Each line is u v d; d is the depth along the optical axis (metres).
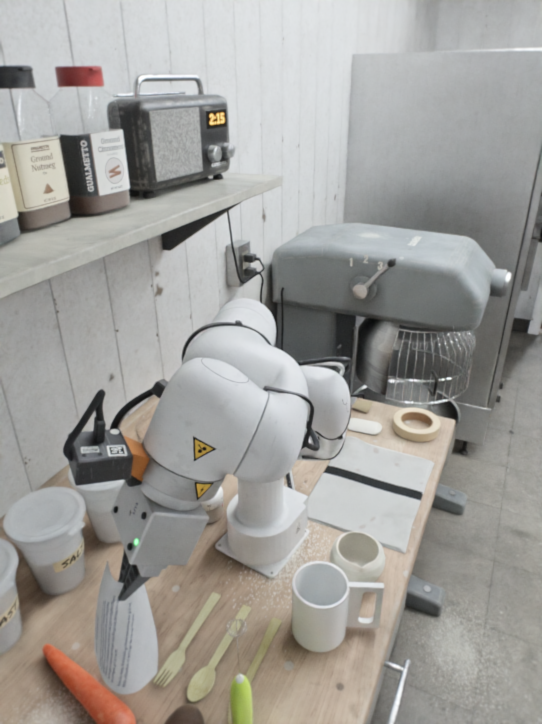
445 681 1.628
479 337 2.294
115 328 1.113
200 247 1.346
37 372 0.945
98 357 1.082
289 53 1.577
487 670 1.656
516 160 1.955
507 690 1.601
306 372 0.662
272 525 0.920
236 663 0.783
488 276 1.568
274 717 0.716
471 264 1.517
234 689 0.651
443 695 1.591
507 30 3.137
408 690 1.606
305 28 1.640
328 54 1.840
